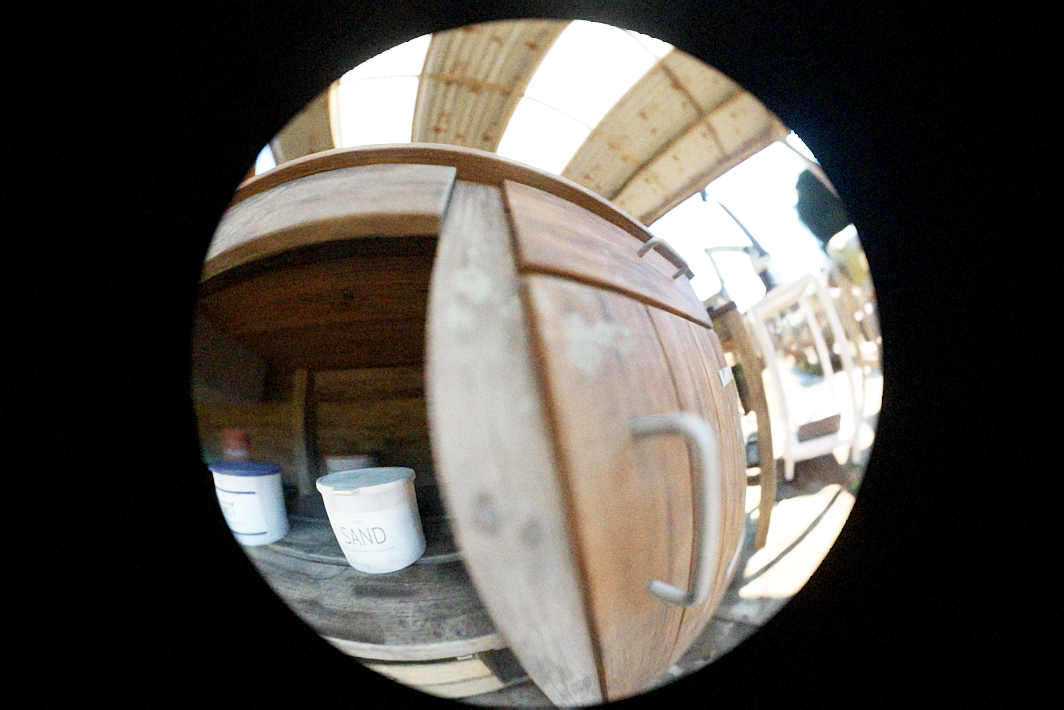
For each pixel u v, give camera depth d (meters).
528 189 0.141
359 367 0.462
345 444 0.398
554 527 0.065
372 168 0.071
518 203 0.120
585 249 0.131
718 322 0.394
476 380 0.075
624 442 0.082
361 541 0.094
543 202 0.139
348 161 0.056
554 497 0.071
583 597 0.051
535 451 0.075
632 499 0.073
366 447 0.432
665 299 0.176
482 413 0.072
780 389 0.372
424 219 0.082
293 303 0.153
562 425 0.072
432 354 0.071
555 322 0.088
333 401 0.396
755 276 0.498
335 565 0.064
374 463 0.306
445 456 0.060
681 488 0.092
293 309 0.162
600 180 1.252
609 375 0.092
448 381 0.070
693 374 0.149
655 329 0.138
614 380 0.092
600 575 0.052
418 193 0.080
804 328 0.905
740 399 0.717
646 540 0.067
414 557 0.128
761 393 0.278
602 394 0.086
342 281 0.181
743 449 0.211
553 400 0.077
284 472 0.224
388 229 0.077
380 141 0.488
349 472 0.176
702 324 0.260
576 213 0.160
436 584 0.095
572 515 0.065
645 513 0.073
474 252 0.098
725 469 0.141
